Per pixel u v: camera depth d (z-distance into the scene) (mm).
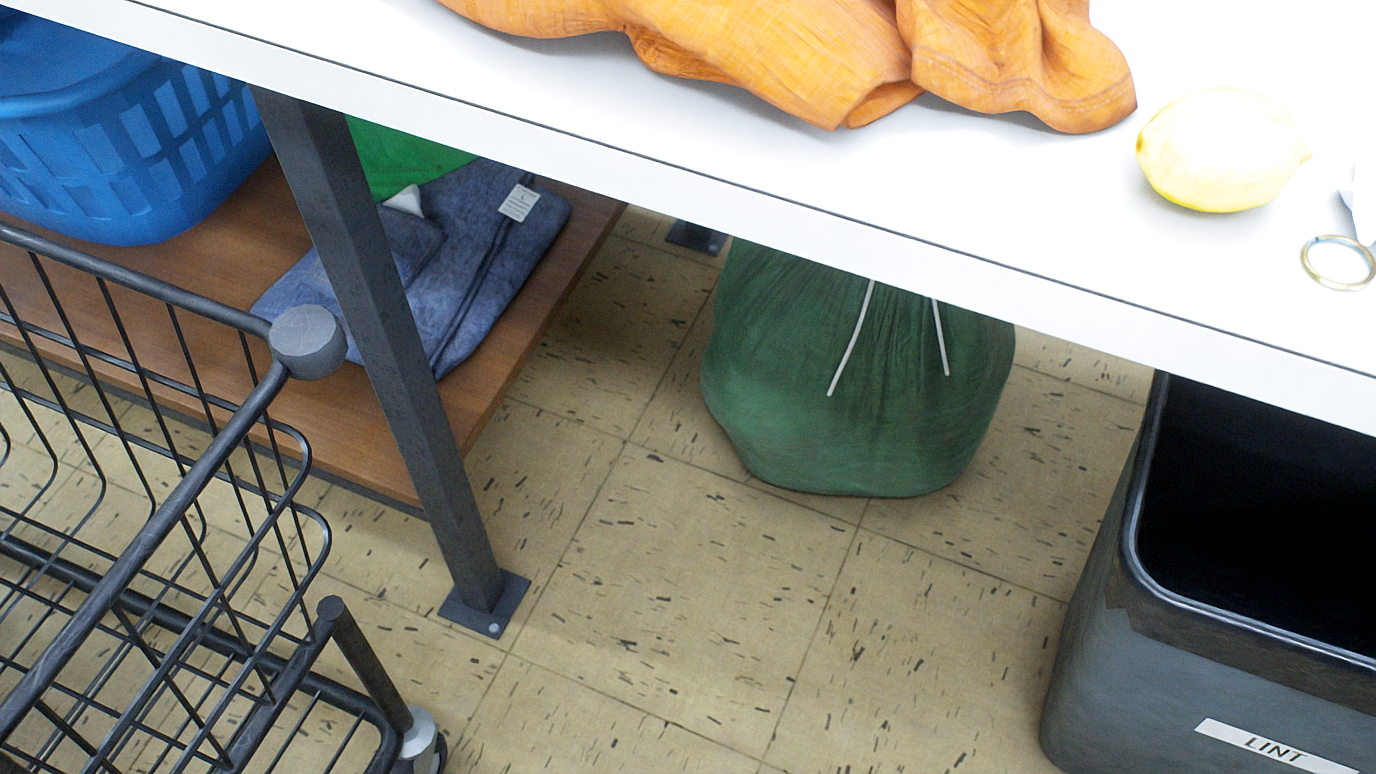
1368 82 580
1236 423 1077
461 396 1263
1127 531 889
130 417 1525
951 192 544
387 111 618
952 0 565
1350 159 551
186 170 1342
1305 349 489
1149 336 515
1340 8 613
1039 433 1486
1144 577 868
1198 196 509
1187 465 1142
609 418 1511
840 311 1145
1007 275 523
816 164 556
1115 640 967
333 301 1293
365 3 631
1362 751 944
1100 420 1495
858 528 1414
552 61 601
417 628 1351
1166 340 513
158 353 1304
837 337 1155
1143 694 1012
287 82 635
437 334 1273
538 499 1445
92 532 1430
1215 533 1199
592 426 1504
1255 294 506
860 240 544
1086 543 1397
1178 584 1283
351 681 1316
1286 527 1153
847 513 1426
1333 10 612
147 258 1384
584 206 1420
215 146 1484
